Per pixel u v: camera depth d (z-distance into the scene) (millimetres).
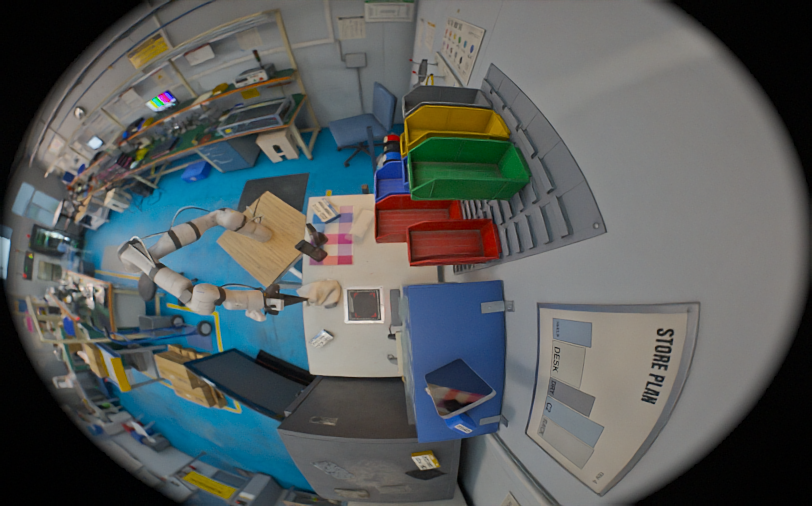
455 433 286
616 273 152
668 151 79
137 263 312
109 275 1450
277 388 1110
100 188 1186
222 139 1377
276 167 2070
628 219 137
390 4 629
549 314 246
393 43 1113
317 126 2134
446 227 455
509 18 148
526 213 311
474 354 353
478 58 321
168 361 990
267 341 1524
